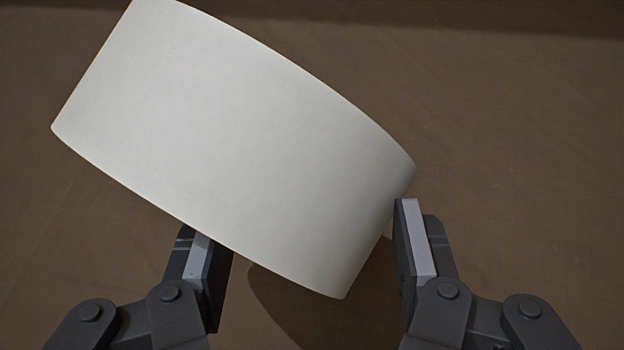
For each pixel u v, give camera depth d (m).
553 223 0.292
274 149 0.139
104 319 0.127
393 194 0.168
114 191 0.340
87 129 0.146
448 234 0.295
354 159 0.148
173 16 0.146
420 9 0.412
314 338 0.269
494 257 0.284
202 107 0.137
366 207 0.158
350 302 0.278
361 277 0.286
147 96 0.141
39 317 0.293
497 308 0.133
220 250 0.158
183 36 0.142
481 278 0.278
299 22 0.419
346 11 0.421
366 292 0.281
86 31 0.444
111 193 0.339
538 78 0.356
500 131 0.333
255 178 0.138
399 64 0.379
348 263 0.164
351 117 0.145
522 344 0.118
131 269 0.305
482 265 0.282
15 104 0.400
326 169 0.145
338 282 0.164
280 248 0.143
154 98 0.140
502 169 0.317
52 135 0.376
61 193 0.344
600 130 0.325
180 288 0.135
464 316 0.124
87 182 0.347
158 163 0.136
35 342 0.285
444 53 0.380
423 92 0.360
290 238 0.144
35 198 0.344
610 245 0.281
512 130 0.333
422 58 0.380
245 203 0.138
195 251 0.148
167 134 0.137
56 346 0.121
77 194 0.342
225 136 0.137
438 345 0.112
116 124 0.141
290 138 0.139
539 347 0.116
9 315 0.296
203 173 0.136
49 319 0.292
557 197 0.301
